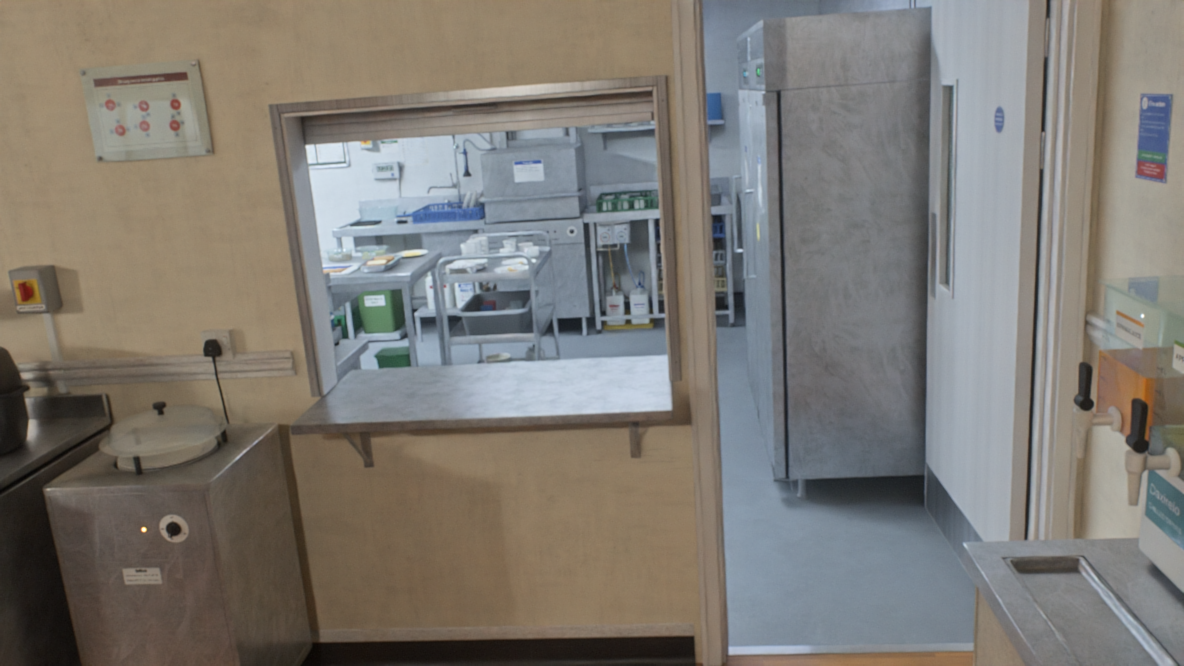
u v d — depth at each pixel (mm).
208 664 2524
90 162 2755
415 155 7555
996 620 1658
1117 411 1502
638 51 2555
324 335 2893
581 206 6987
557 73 2586
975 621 1784
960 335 3316
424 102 2624
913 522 3804
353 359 3455
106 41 2666
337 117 2801
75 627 2530
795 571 3495
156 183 2754
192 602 2481
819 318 3844
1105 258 2523
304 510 2971
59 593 2642
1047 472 2743
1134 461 1336
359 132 2779
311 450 2919
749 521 3917
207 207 2759
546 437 2846
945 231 3472
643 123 7346
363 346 3569
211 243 2784
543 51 2575
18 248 2837
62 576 2495
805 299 3830
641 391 2698
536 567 2953
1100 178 2530
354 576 3013
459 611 3013
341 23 2601
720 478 2877
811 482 4247
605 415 2549
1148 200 2278
